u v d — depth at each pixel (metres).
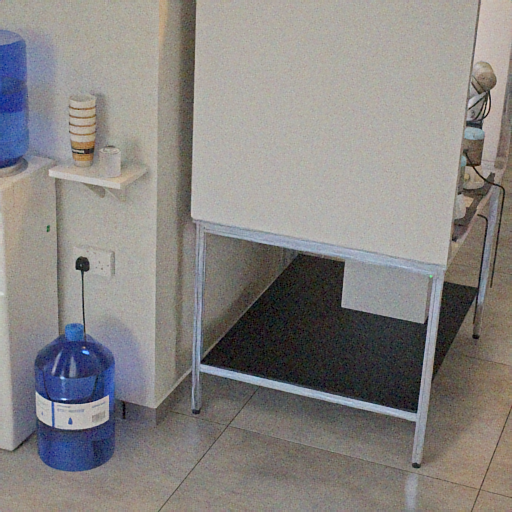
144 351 4.110
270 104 3.735
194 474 3.953
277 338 4.408
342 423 4.300
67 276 4.117
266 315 4.583
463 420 4.362
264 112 3.752
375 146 3.659
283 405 4.398
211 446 4.118
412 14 3.467
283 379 4.123
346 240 3.812
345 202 3.765
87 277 4.086
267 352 4.302
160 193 3.886
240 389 4.493
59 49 3.798
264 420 4.293
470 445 4.205
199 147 3.882
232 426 4.245
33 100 3.906
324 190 3.776
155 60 3.684
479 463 4.100
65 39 3.777
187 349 4.387
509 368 4.754
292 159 3.777
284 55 3.658
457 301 4.788
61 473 3.920
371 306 4.636
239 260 4.745
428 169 3.624
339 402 4.066
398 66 3.539
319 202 3.798
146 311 4.045
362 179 3.715
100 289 4.084
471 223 4.077
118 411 4.250
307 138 3.731
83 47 3.763
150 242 3.936
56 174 3.735
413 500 3.876
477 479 4.008
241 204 3.903
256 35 3.667
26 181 3.752
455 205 3.673
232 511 3.771
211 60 3.753
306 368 4.205
